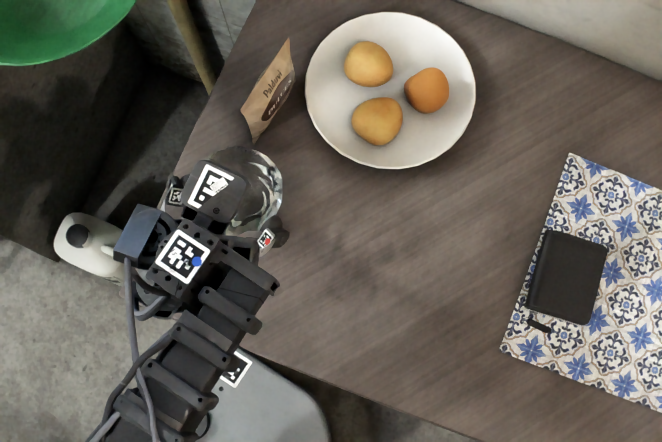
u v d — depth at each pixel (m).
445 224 0.960
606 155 0.975
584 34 0.974
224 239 0.645
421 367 0.925
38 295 1.701
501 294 0.942
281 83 0.903
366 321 0.938
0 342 1.680
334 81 0.994
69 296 1.699
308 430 1.479
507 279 0.945
